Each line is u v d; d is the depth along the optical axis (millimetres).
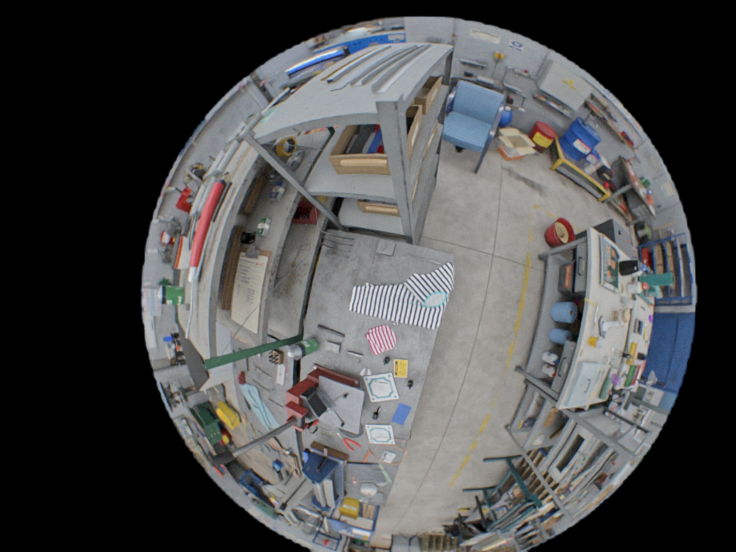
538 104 1104
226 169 306
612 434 495
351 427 680
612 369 802
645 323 799
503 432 1618
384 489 776
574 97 560
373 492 709
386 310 804
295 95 219
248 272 570
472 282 1674
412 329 815
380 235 1223
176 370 746
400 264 824
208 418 1143
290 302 849
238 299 566
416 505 1562
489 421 1625
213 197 259
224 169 303
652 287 638
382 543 1424
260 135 213
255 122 299
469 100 1076
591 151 1215
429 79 493
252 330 562
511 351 1651
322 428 791
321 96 215
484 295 1670
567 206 1706
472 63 768
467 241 1686
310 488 1162
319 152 596
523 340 1655
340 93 214
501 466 1594
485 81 938
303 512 874
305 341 728
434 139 901
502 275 1676
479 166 1574
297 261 856
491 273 1676
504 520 696
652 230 1255
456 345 1655
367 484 756
